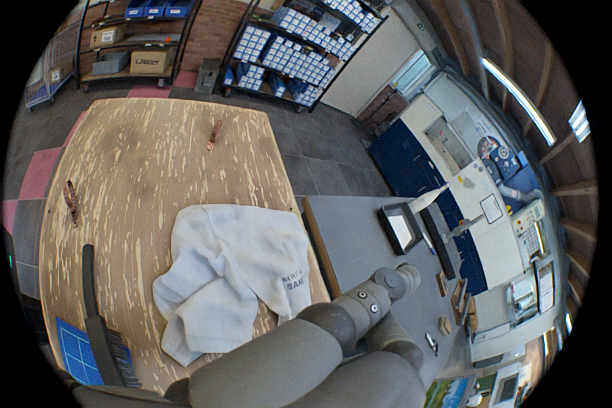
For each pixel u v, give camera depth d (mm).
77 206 172
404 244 637
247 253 340
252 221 379
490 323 1864
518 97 845
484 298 2185
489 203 1446
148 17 607
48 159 390
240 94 2043
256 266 327
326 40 1525
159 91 1372
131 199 260
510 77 854
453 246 877
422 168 2274
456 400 424
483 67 1208
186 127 413
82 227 169
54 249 102
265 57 1578
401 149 2515
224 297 270
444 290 638
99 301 142
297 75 1889
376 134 3646
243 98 2024
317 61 1766
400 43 2203
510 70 744
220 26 1427
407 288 70
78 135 202
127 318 163
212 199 363
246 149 487
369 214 617
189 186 347
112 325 138
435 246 842
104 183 231
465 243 1731
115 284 178
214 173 396
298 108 2421
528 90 650
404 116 2373
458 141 2065
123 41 694
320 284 392
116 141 277
